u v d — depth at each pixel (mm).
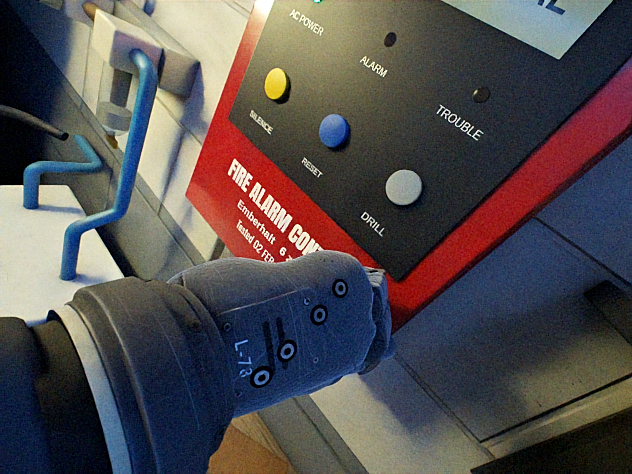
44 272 461
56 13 657
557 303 224
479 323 258
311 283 107
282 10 223
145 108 364
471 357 267
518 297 238
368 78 194
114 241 679
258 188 270
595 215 204
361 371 158
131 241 627
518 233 231
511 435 258
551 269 223
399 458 330
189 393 61
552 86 143
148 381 56
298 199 246
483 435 272
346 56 200
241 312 90
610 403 216
